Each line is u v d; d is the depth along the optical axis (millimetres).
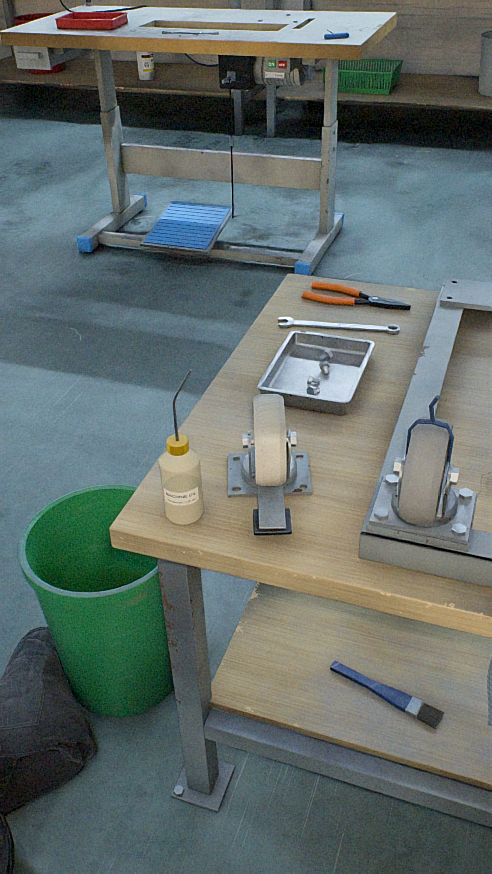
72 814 1238
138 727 1357
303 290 1311
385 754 1080
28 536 1265
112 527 857
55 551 1356
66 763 1300
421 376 1019
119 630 1222
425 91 4043
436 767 1060
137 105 4787
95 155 4003
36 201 3484
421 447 685
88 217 3311
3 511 1820
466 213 3220
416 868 1158
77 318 2581
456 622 761
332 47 2267
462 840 1189
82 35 2492
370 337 1177
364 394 1053
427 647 1218
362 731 1105
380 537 782
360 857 1172
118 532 855
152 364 2332
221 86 2768
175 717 1370
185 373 2286
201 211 2971
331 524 851
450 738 1093
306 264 2713
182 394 2196
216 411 1031
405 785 1056
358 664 1196
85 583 1442
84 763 1306
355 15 2633
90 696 1345
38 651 1376
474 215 3200
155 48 2438
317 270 2825
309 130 4253
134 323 2542
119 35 2467
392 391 1057
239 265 2880
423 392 988
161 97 4930
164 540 839
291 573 800
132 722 1365
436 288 2680
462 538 760
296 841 1194
